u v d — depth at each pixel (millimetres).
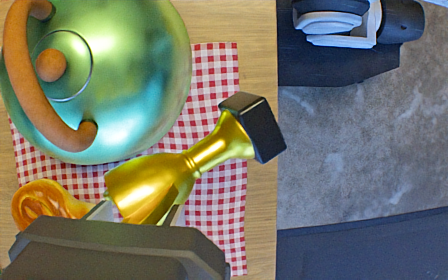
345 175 1304
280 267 1358
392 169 1323
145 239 153
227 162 465
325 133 1259
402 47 1219
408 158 1321
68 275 125
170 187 233
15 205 404
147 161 242
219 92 444
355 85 1232
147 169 236
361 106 1252
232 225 485
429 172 1348
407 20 841
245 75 444
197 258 147
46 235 148
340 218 1343
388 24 847
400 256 1422
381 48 1020
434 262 1463
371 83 1237
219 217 481
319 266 1378
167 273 133
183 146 455
